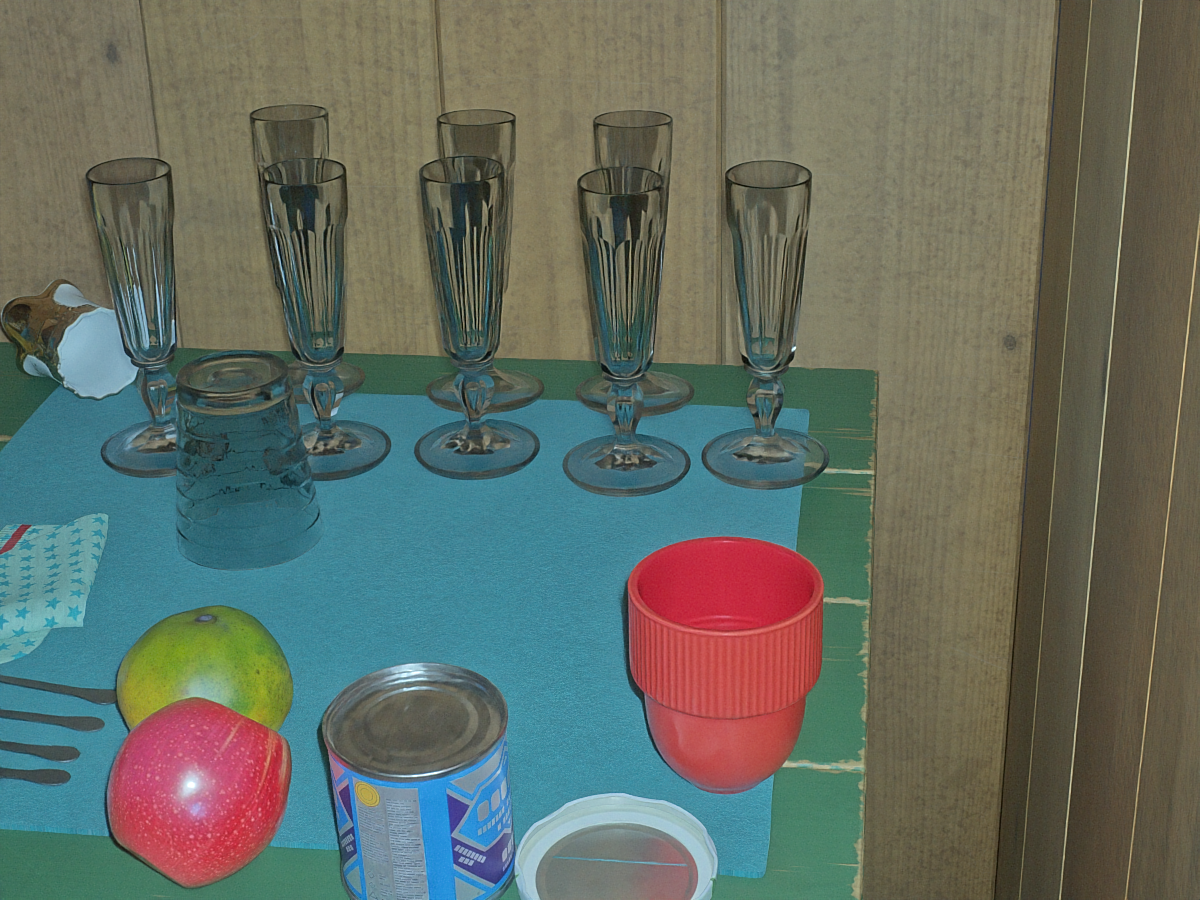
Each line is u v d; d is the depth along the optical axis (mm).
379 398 1322
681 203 1345
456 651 1047
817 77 1296
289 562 1133
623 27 1298
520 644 1052
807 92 1301
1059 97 1243
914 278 1346
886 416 1392
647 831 907
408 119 1343
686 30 1294
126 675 943
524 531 1159
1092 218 1027
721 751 902
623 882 881
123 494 1211
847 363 1378
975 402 1379
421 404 1312
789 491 1195
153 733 860
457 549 1143
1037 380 1334
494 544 1147
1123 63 916
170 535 1164
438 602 1091
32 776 953
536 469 1227
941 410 1384
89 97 1365
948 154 1307
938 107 1295
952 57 1280
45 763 967
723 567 945
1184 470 695
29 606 1067
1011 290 1341
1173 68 758
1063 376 1153
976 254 1333
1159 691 734
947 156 1308
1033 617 1296
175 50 1343
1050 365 1239
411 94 1335
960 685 1476
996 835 1529
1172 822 691
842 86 1297
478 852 854
